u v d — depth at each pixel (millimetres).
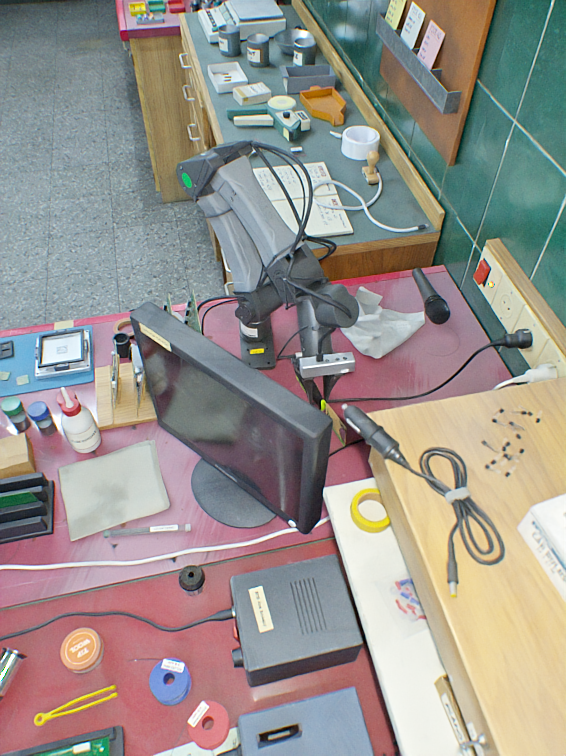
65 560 943
